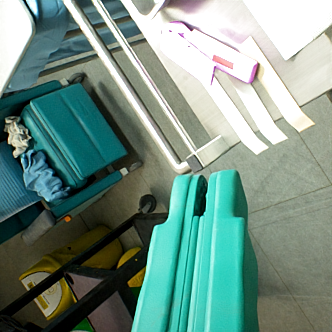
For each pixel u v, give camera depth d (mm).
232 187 143
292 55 417
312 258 1802
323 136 1499
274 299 2107
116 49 1248
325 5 351
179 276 120
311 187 1637
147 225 2244
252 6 416
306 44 402
